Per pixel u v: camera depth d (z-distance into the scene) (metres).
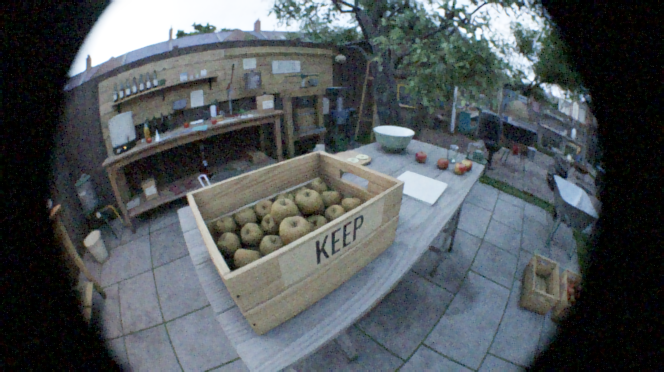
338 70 3.715
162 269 1.325
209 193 0.512
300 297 0.387
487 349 0.690
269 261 0.304
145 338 0.715
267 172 0.615
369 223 0.460
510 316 0.828
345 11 2.593
